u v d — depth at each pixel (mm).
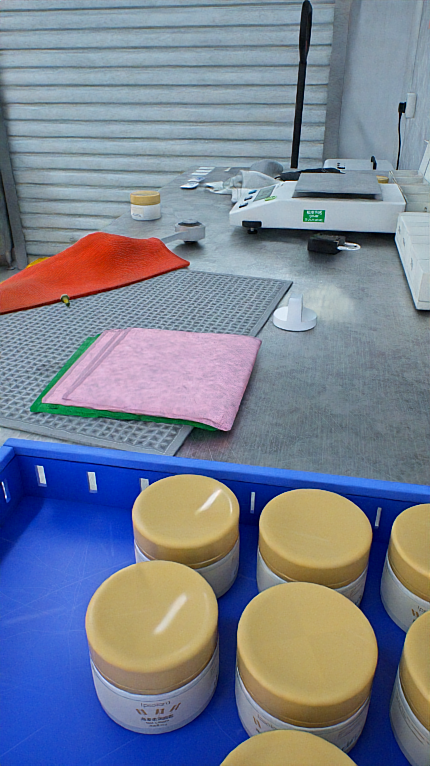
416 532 288
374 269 819
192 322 648
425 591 268
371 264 839
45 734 245
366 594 309
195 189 1355
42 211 3074
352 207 938
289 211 960
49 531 352
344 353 582
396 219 933
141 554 298
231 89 2620
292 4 2417
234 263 848
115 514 365
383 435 453
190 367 512
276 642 233
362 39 2447
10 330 631
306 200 947
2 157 2940
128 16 2549
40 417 474
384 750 239
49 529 354
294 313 622
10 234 3141
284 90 2576
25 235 3158
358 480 329
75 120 2817
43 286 729
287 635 236
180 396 467
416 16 2367
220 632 289
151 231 1015
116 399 464
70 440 449
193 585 259
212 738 243
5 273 3168
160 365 516
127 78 2670
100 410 469
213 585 298
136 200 1071
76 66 2694
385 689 262
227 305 693
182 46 2568
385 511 330
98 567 327
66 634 288
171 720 241
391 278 784
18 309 679
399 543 281
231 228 1030
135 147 2816
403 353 581
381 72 2491
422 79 2157
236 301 704
